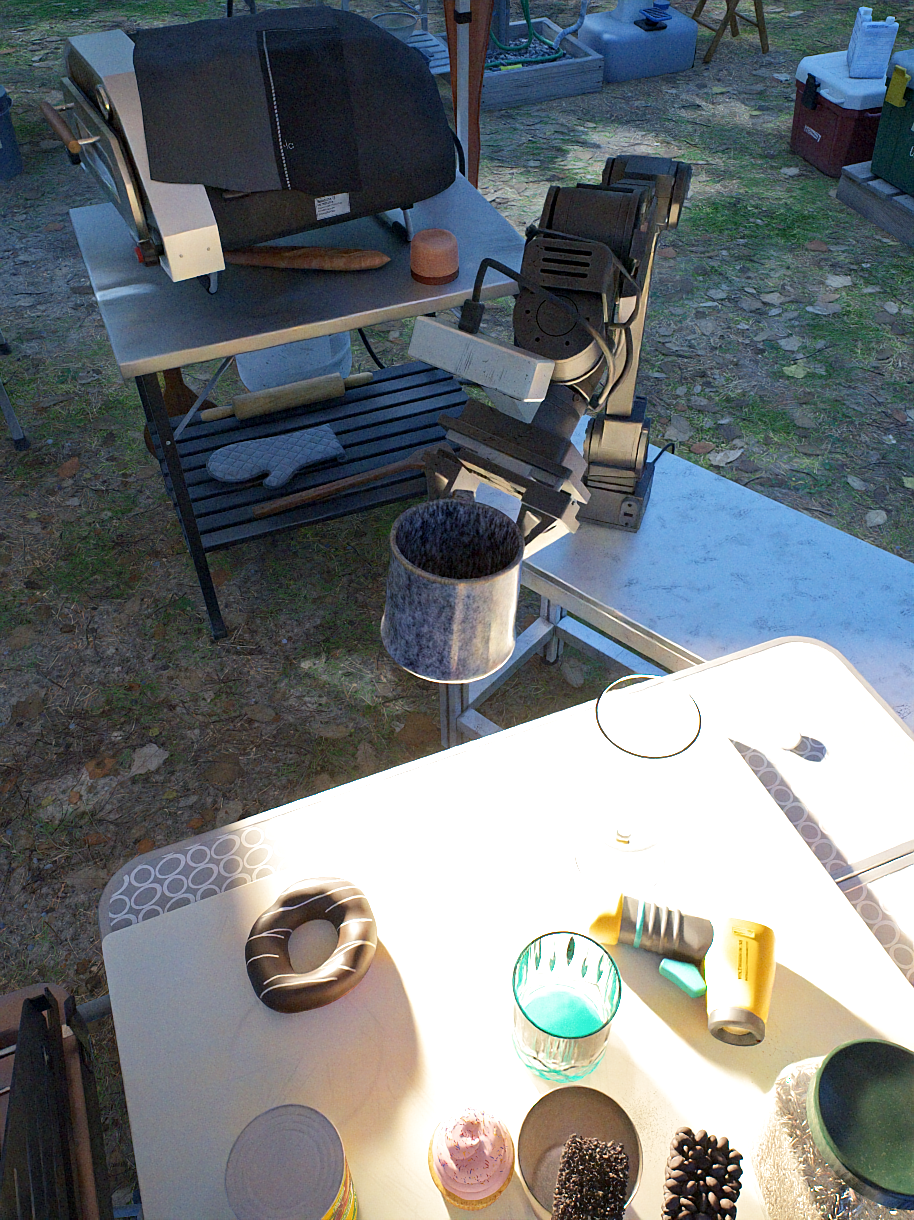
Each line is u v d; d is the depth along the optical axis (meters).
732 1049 0.792
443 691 1.837
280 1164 0.647
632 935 0.826
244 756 1.980
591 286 0.619
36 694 2.094
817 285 3.231
